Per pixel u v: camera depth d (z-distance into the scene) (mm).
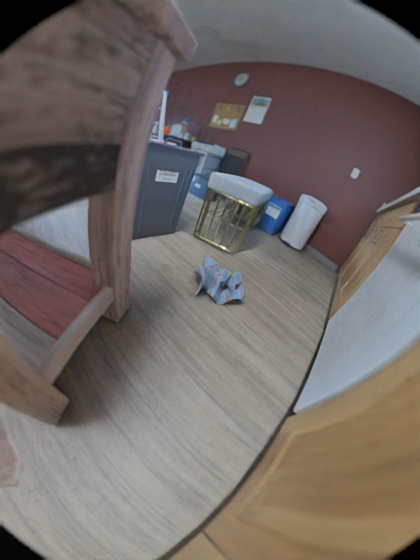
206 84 1950
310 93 1261
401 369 173
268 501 160
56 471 183
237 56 1319
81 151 169
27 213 135
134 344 542
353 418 202
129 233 434
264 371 633
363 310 495
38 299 352
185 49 154
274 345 751
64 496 145
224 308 822
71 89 87
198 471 320
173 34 105
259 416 491
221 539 113
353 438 162
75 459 231
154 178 800
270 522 116
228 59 1451
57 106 89
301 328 906
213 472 326
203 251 1152
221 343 671
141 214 900
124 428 346
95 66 85
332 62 778
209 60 1569
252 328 786
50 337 307
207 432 412
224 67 1628
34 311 325
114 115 179
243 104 1823
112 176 268
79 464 227
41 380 218
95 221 347
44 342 292
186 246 1128
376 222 1177
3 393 123
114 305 513
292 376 651
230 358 633
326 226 1869
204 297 831
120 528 141
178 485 277
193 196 2216
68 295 407
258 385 580
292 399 569
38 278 394
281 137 1766
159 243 1049
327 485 121
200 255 1101
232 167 2264
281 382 616
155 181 818
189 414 438
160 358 541
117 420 354
